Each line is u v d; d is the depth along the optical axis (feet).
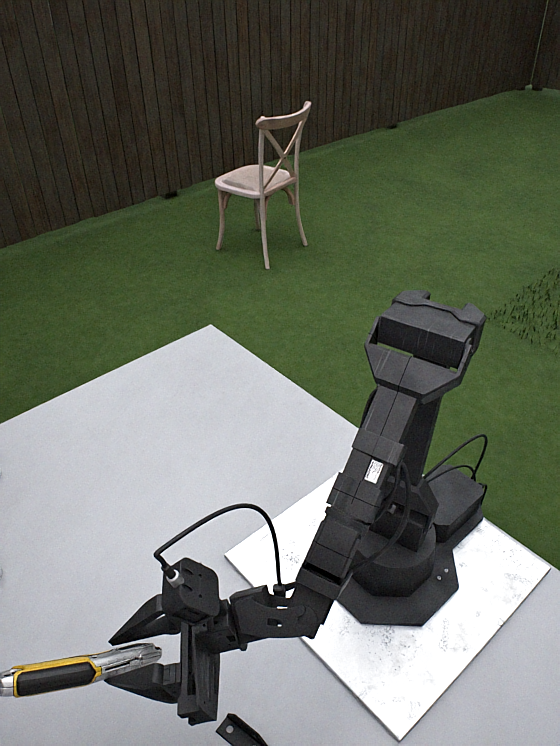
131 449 3.511
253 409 3.776
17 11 9.918
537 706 2.293
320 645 2.503
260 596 1.792
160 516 3.111
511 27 20.191
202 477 3.325
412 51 17.326
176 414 3.753
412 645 2.491
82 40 10.919
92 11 10.776
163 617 1.983
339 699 2.347
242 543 2.932
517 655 2.466
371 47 16.113
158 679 1.698
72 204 12.407
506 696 2.331
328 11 14.525
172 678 1.705
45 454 3.488
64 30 10.610
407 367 1.842
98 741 2.227
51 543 2.980
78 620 2.641
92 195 12.628
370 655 2.462
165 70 12.370
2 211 11.457
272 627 1.726
